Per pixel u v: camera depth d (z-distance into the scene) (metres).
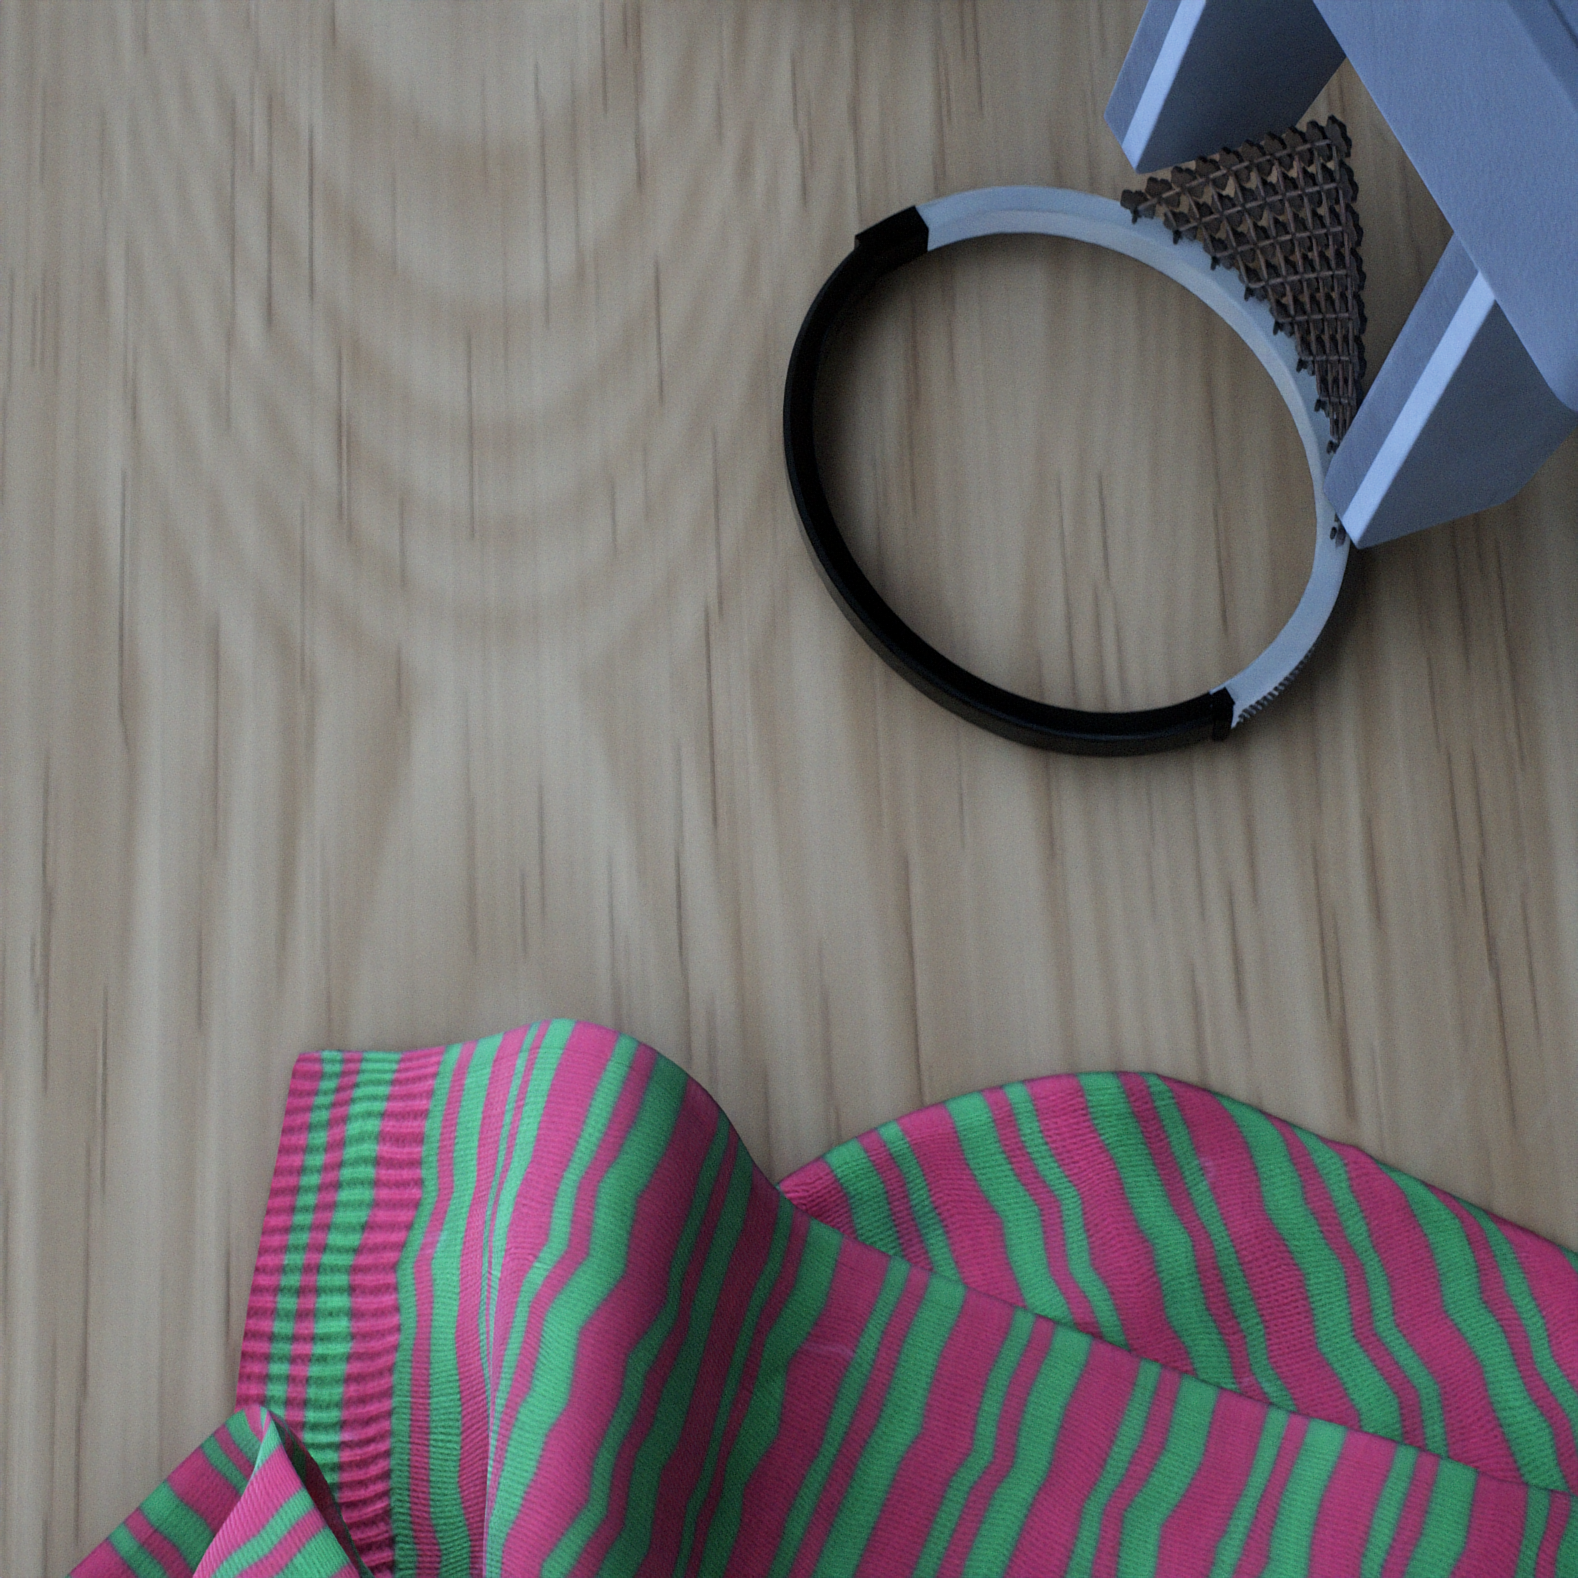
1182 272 0.500
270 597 0.487
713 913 0.473
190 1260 0.458
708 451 0.494
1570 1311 0.455
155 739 0.480
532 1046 0.449
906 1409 0.448
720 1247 0.442
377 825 0.477
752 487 0.492
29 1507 0.448
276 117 0.510
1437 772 0.480
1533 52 0.394
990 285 0.502
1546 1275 0.456
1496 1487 0.441
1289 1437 0.445
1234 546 0.490
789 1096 0.465
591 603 0.487
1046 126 0.510
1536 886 0.475
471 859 0.475
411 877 0.474
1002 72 0.513
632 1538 0.423
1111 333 0.500
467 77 0.512
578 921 0.473
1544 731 0.482
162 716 0.481
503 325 0.500
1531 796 0.479
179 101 0.511
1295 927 0.473
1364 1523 0.439
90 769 0.479
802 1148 0.463
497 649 0.485
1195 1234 0.457
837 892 0.474
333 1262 0.455
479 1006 0.469
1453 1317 0.454
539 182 0.507
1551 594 0.488
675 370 0.498
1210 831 0.477
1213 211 0.506
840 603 0.484
